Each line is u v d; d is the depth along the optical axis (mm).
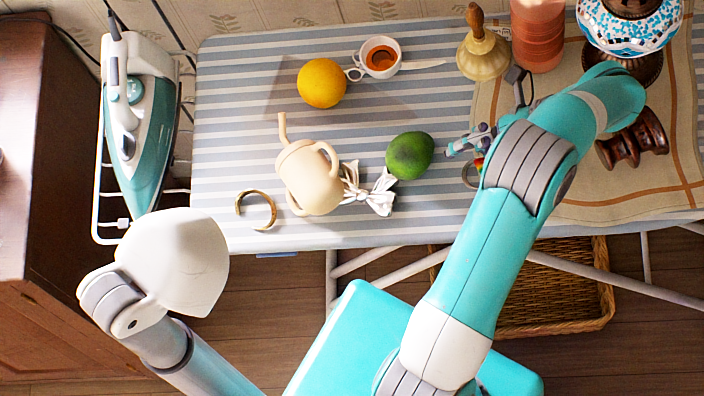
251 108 1858
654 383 2475
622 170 1734
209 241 1006
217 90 1877
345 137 1817
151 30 2072
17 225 1851
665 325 2510
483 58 1780
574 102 1363
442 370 1362
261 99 1860
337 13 2021
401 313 1633
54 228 1989
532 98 1616
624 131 1676
